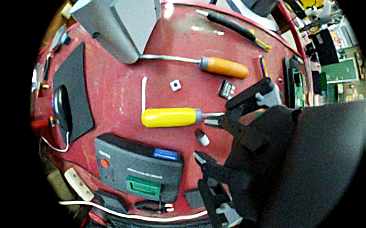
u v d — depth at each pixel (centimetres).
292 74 19.3
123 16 5.1
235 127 7.4
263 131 5.5
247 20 18.6
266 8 30.4
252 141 5.2
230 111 10.5
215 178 6.5
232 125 7.8
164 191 10.9
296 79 19.0
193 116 13.5
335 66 118.5
